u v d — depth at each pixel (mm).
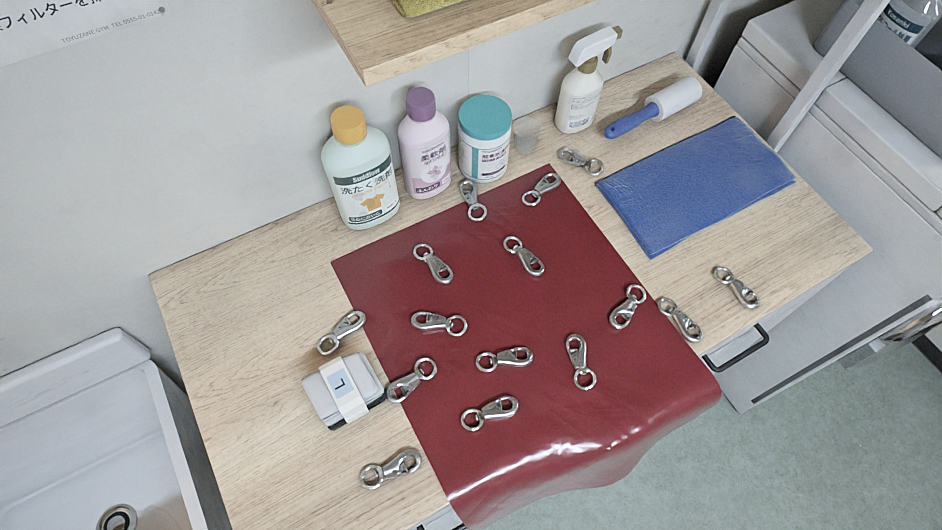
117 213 825
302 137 889
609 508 1617
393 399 853
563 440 841
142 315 1036
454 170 1068
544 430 846
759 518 1614
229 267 962
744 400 1679
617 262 983
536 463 831
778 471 1675
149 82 693
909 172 955
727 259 992
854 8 970
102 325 1002
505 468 820
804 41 1079
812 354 1345
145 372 1098
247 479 807
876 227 1054
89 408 1122
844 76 1040
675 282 969
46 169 716
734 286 956
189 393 862
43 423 1087
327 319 923
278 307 930
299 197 996
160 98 717
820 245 1010
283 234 995
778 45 1074
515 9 538
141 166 782
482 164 1006
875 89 998
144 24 637
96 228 828
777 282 973
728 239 1011
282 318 922
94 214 806
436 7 526
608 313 938
